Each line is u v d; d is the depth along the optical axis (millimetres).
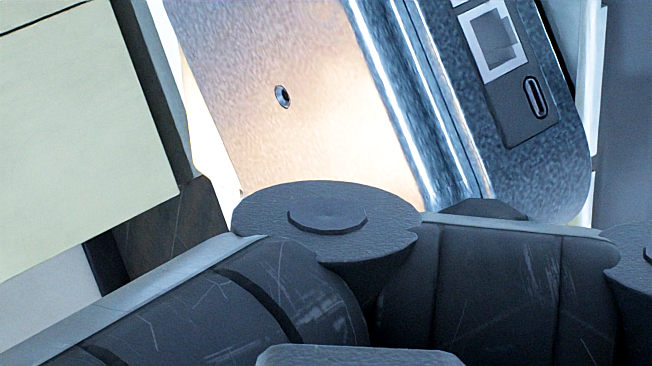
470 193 305
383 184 316
